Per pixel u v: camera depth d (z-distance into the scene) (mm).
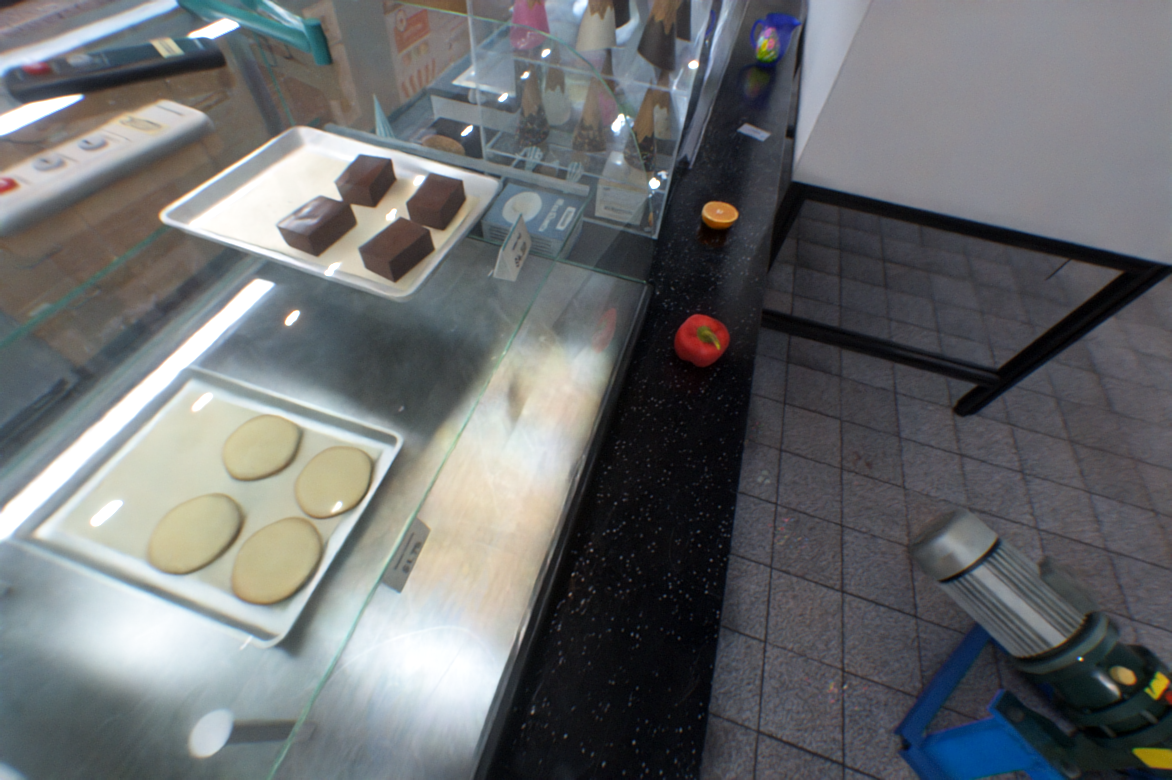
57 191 309
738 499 1517
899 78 1046
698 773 476
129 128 350
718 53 1406
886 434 1695
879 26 991
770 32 1458
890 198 1247
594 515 626
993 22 934
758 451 1624
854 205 1299
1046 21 911
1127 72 930
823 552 1432
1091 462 1676
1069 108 997
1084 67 943
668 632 549
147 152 345
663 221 1013
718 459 685
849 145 1177
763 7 1876
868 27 998
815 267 2219
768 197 1090
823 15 1550
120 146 336
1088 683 884
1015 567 964
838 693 1220
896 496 1555
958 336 2007
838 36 1192
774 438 1658
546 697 506
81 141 331
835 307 2067
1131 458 1698
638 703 507
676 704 509
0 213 290
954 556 998
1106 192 1087
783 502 1520
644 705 507
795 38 1696
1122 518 1555
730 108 1343
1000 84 1002
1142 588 1424
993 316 2092
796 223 2416
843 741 1163
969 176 1148
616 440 694
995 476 1620
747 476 1566
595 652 533
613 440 693
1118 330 2086
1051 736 954
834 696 1216
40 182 307
